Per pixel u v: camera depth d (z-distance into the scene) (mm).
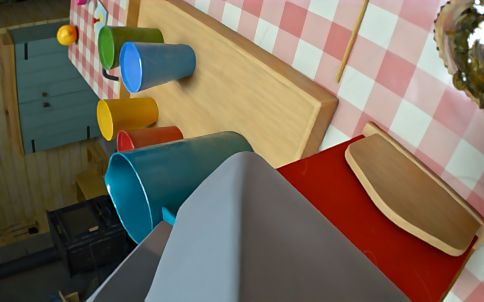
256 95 474
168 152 435
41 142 2651
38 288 2736
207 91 553
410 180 298
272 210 52
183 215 65
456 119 289
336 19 362
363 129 361
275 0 417
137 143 572
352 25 349
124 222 476
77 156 3403
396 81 328
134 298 81
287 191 67
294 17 403
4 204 3067
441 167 311
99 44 598
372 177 286
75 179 3459
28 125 2491
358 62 356
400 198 274
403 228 257
